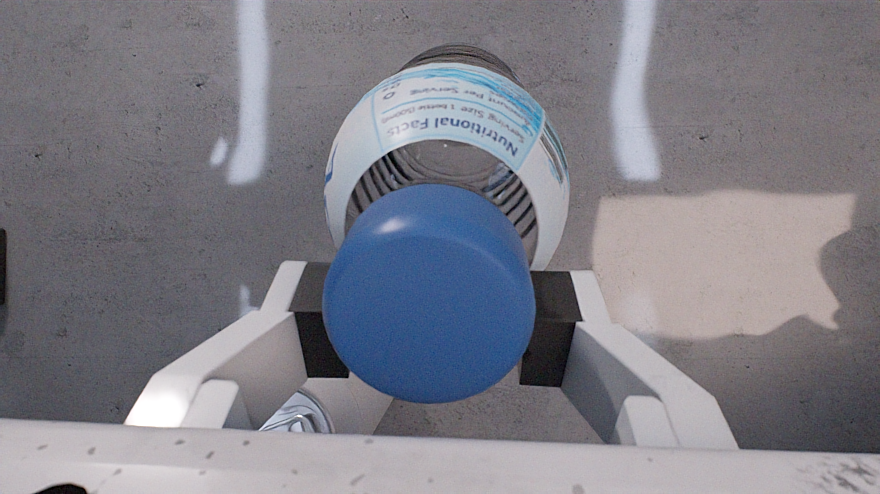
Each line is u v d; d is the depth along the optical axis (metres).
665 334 0.378
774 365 0.372
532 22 0.389
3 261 0.410
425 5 0.394
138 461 0.059
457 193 0.085
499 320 0.078
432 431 0.387
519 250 0.082
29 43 0.416
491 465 0.060
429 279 0.076
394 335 0.080
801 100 0.375
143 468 0.059
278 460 0.060
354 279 0.076
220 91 0.404
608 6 0.385
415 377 0.083
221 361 0.082
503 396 0.384
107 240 0.408
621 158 0.382
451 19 0.393
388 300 0.077
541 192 0.109
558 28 0.387
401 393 0.085
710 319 0.376
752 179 0.376
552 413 0.382
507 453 0.062
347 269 0.076
